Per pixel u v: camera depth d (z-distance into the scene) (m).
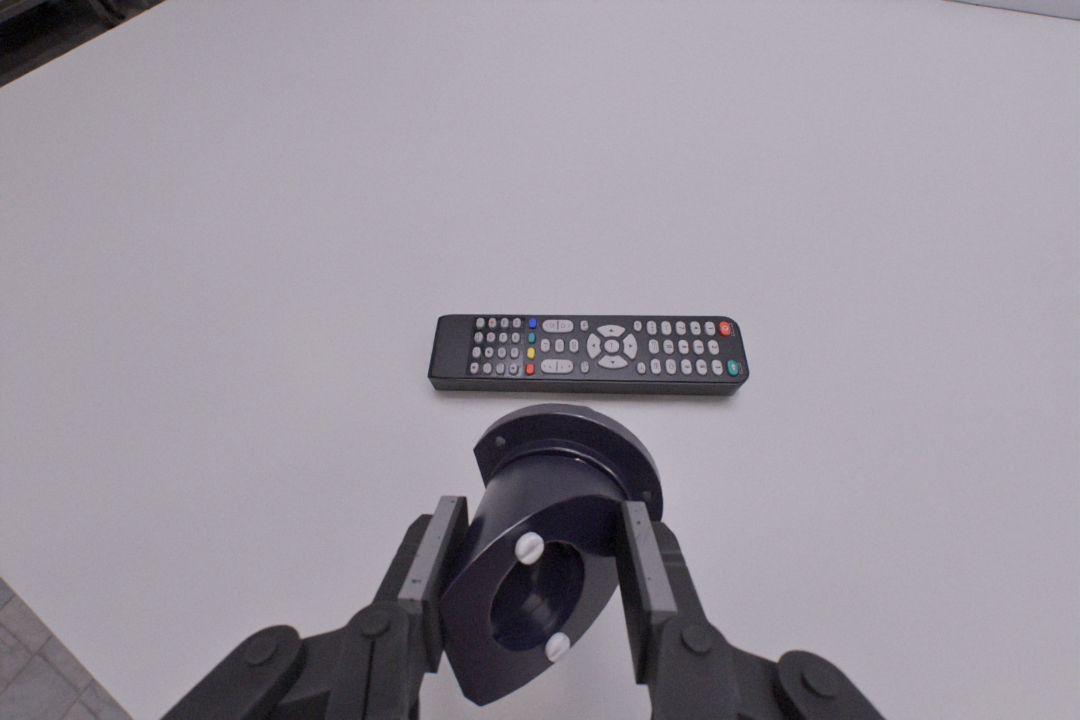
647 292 0.293
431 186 0.358
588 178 0.353
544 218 0.333
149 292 0.318
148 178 0.385
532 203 0.342
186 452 0.255
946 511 0.217
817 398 0.250
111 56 0.500
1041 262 0.287
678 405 0.252
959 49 0.412
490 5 0.510
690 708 0.065
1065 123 0.353
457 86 0.429
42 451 0.261
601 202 0.338
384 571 0.218
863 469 0.229
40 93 0.468
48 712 0.806
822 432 0.240
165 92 0.455
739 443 0.239
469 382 0.248
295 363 0.281
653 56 0.436
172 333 0.299
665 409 0.252
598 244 0.317
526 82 0.426
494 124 0.395
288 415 0.263
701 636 0.075
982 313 0.271
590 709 0.187
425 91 0.428
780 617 0.199
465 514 0.119
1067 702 0.179
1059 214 0.307
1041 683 0.182
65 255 0.343
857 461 0.231
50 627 0.214
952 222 0.308
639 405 0.254
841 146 0.354
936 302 0.277
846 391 0.251
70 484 0.249
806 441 0.238
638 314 0.285
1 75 2.018
